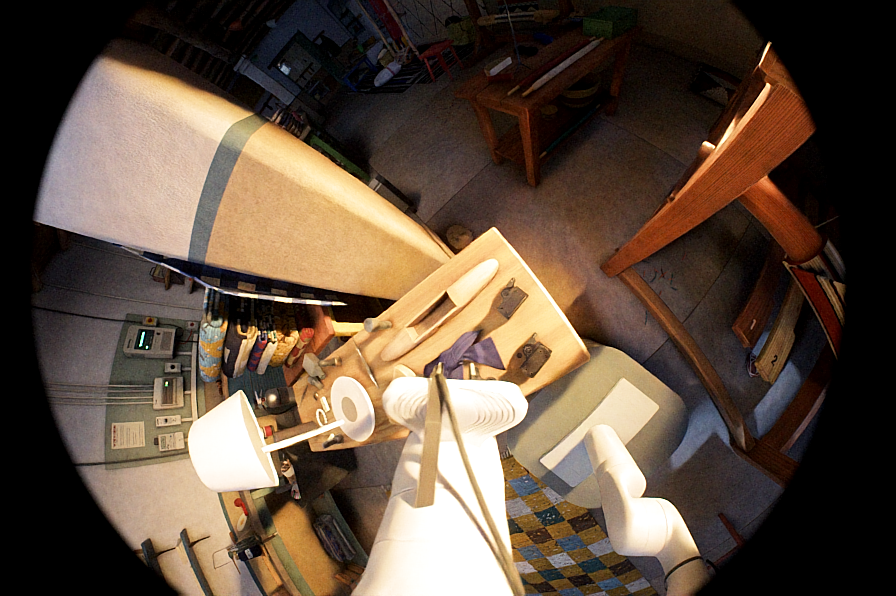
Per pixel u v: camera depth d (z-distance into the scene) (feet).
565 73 1.232
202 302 4.810
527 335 0.940
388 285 2.224
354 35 9.851
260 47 7.126
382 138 5.638
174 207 0.486
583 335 2.083
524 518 1.692
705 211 0.505
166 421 1.843
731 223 1.105
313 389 1.792
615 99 1.903
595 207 2.303
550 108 2.325
